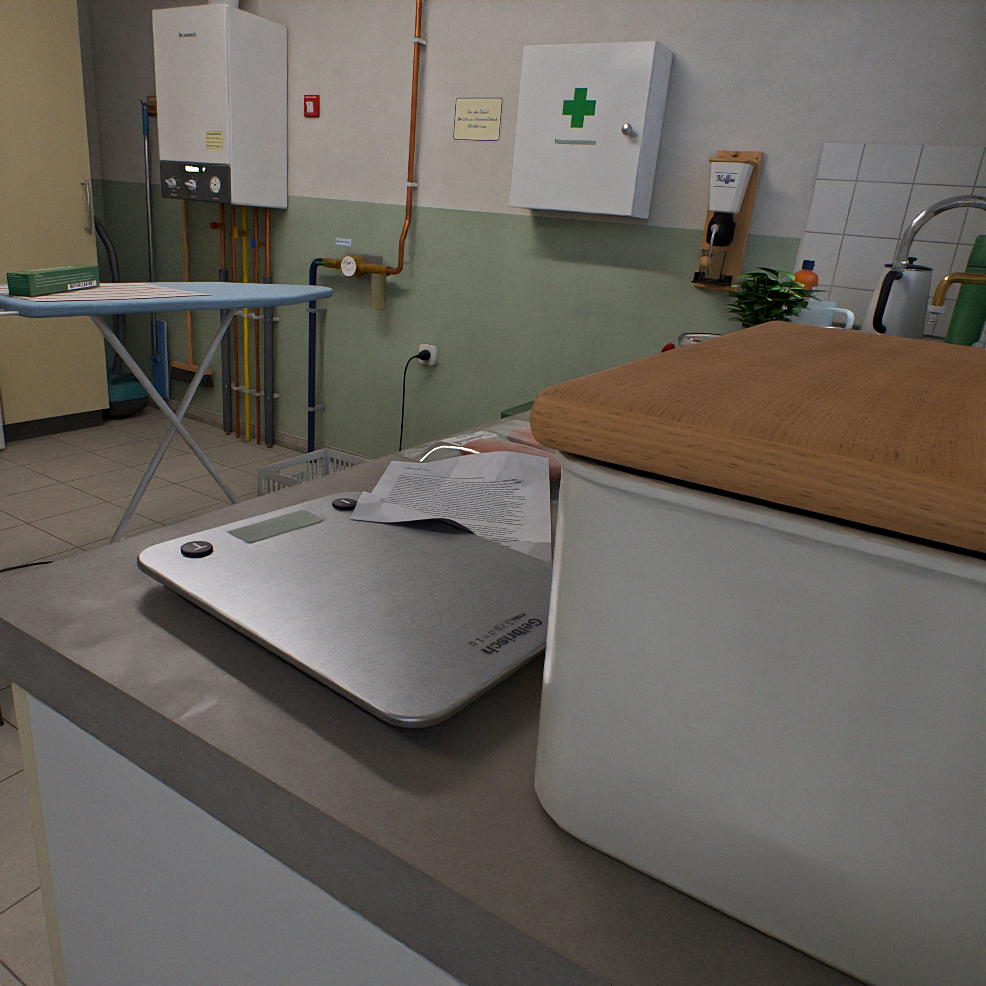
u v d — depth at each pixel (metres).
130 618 0.399
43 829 0.430
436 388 3.153
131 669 0.357
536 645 0.373
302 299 2.311
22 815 1.406
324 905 0.298
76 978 0.454
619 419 0.220
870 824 0.217
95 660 0.361
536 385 2.900
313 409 3.446
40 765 0.407
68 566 0.448
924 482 0.184
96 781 0.377
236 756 0.307
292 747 0.315
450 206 2.910
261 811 0.305
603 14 2.444
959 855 0.206
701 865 0.251
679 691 0.237
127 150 3.806
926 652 0.196
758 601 0.216
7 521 2.616
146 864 0.370
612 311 2.669
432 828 0.280
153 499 2.926
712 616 0.224
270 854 0.311
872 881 0.221
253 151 3.107
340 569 0.433
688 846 0.251
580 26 2.491
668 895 0.261
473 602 0.409
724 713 0.231
